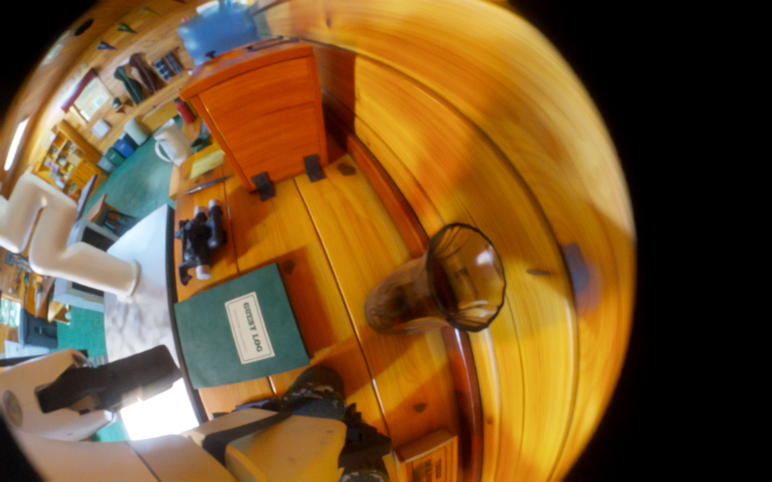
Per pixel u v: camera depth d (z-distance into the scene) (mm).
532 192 66
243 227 358
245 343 276
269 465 59
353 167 361
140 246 428
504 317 127
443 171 165
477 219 142
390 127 216
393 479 177
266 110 219
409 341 257
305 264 318
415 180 231
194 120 841
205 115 191
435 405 215
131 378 82
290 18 202
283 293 289
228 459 58
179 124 2320
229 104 190
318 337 282
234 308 294
